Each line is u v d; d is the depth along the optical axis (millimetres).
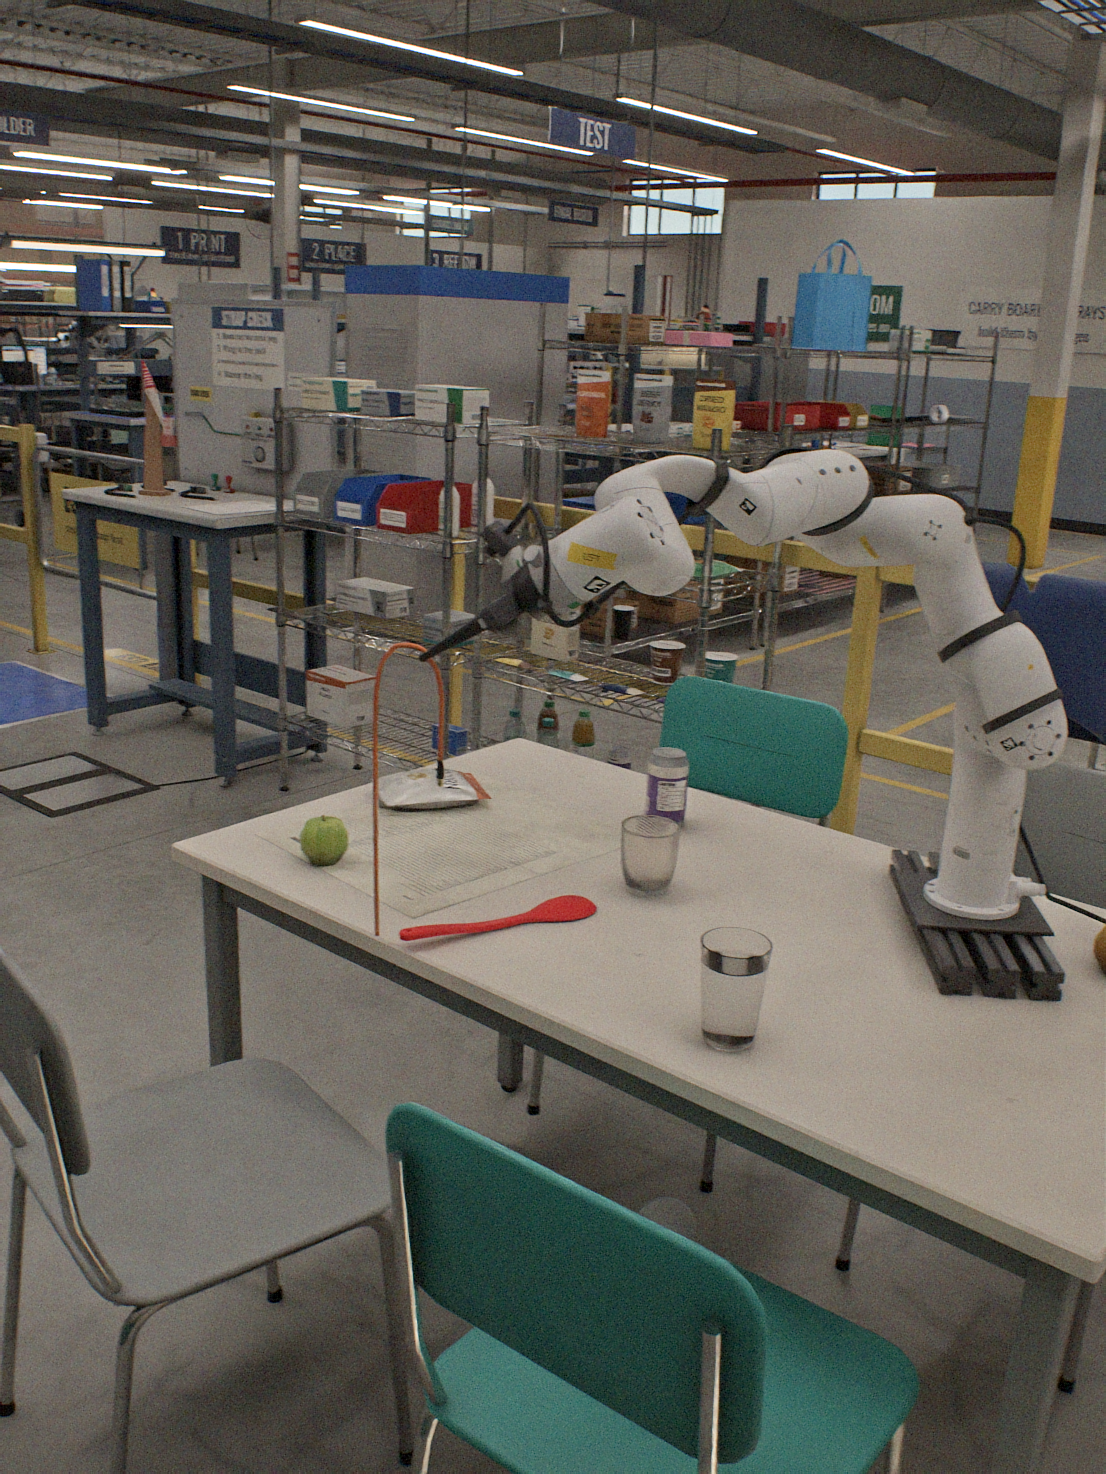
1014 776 1732
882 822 4368
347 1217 1645
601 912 1849
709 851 2081
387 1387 1963
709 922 1831
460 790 2202
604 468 6928
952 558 1610
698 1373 1071
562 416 3775
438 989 1750
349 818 2153
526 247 21227
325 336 4333
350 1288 2166
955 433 11979
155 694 5044
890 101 9809
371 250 18843
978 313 11607
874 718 5556
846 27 8914
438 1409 1355
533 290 6500
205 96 13122
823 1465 1302
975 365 11733
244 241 17205
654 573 1416
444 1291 1264
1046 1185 1280
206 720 5155
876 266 12135
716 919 1842
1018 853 2332
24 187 16455
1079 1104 1421
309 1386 1958
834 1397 1389
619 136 8823
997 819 1734
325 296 11278
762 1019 1577
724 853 2075
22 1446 1820
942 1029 1569
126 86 15106
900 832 4286
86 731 4962
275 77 13367
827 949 1764
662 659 3551
